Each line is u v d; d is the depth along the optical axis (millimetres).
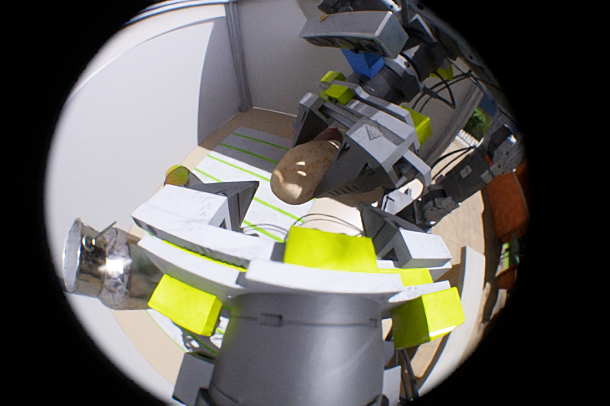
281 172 142
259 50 453
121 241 188
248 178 520
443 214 244
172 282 52
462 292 443
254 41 414
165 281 51
